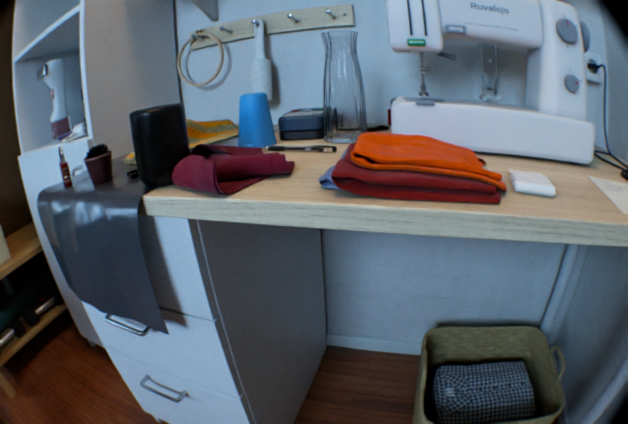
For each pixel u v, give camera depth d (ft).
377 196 1.073
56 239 1.632
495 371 2.522
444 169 1.065
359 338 3.624
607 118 1.888
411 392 2.992
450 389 2.446
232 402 1.856
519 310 2.903
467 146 1.566
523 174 1.126
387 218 1.029
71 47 2.779
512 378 2.363
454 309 3.146
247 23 2.598
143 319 1.552
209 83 3.002
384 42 2.393
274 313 2.251
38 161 2.454
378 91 2.582
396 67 2.451
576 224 0.813
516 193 1.047
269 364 2.203
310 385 3.242
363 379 3.257
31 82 2.545
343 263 3.335
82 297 1.735
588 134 1.267
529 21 1.246
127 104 2.442
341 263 3.342
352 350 3.687
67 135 2.622
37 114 2.746
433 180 1.022
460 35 1.471
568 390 2.146
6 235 3.761
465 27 1.397
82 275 1.619
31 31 2.294
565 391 2.203
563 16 1.120
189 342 1.707
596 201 0.922
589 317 2.143
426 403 2.661
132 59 2.383
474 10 1.345
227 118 3.096
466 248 2.862
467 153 1.353
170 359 1.876
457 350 2.912
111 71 2.192
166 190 1.364
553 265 2.603
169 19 2.698
